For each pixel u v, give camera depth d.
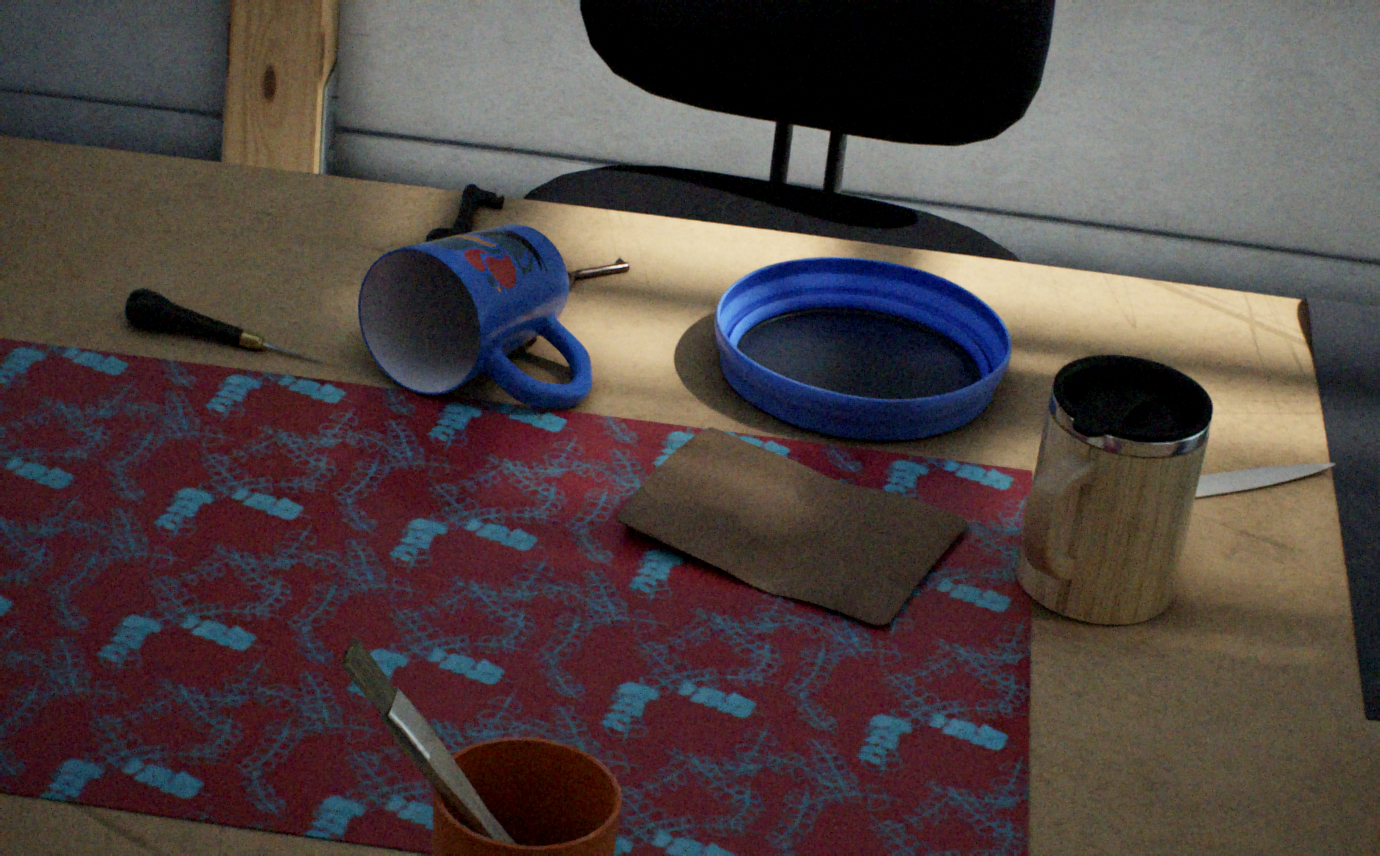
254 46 3.701
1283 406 2.074
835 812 1.665
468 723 1.700
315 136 3.751
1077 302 2.166
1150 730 1.756
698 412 1.996
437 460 1.917
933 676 1.778
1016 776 1.706
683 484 1.877
